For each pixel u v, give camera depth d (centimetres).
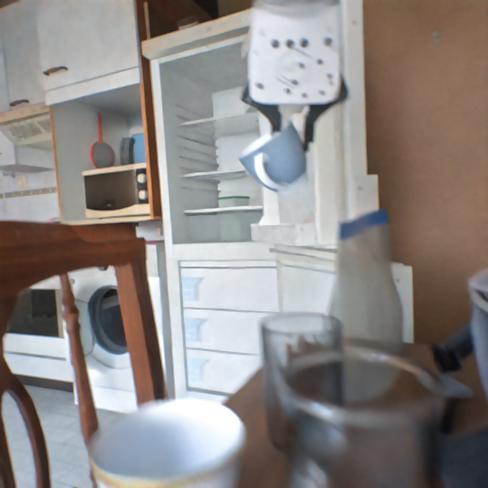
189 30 160.3
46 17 199.2
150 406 26.5
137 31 179.2
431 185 188.0
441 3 179.5
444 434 32.3
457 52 178.8
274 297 163.7
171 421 26.7
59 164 209.9
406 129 190.2
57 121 209.4
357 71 94.8
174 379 187.6
